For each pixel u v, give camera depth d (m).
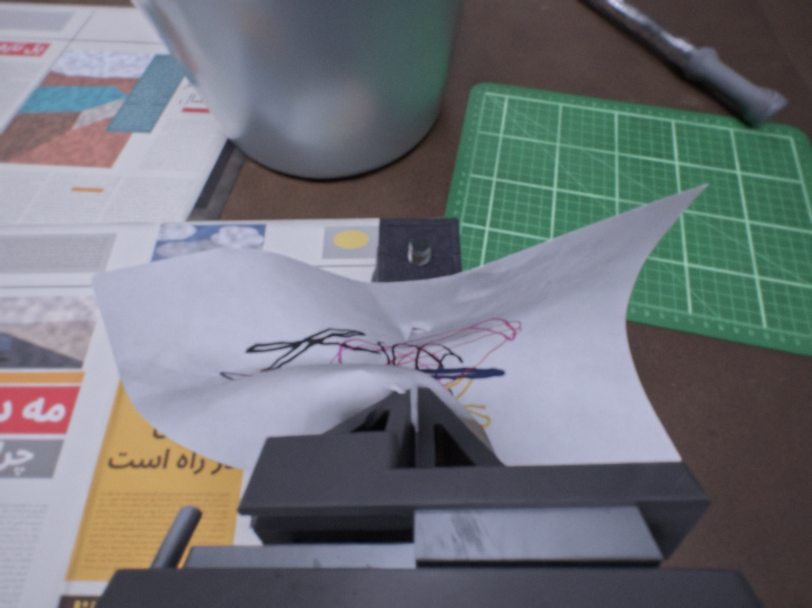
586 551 0.057
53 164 0.300
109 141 0.309
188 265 0.194
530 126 0.309
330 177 0.281
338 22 0.170
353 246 0.268
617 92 0.328
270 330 0.214
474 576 0.054
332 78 0.197
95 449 0.216
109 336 0.177
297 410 0.127
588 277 0.176
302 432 0.127
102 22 0.370
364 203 0.283
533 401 0.224
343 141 0.244
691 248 0.263
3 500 0.206
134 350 0.179
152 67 0.344
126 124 0.316
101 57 0.350
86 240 0.271
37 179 0.294
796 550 0.195
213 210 0.281
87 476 0.211
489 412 0.221
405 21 0.185
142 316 0.187
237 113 0.230
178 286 0.194
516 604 0.051
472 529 0.062
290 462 0.074
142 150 0.305
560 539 0.059
